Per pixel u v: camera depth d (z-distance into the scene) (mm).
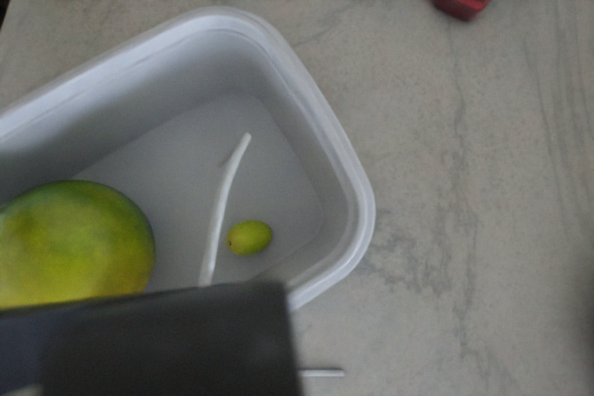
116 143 180
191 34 129
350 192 127
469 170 191
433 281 188
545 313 188
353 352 186
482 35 194
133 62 128
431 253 189
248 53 141
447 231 189
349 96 191
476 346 187
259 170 188
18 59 189
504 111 192
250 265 186
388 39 193
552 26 195
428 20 194
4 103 188
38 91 121
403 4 194
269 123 189
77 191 134
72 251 120
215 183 188
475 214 190
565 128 193
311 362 186
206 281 89
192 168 188
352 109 191
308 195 188
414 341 187
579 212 191
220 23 127
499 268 189
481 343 187
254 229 168
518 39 194
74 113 136
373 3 194
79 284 122
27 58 189
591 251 190
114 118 156
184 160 188
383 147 191
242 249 164
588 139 192
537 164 191
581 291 189
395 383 186
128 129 173
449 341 187
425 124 191
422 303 188
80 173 187
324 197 170
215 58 150
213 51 144
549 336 188
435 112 192
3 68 189
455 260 189
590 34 195
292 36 192
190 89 167
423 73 192
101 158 186
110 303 56
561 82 193
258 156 189
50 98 123
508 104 193
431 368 186
